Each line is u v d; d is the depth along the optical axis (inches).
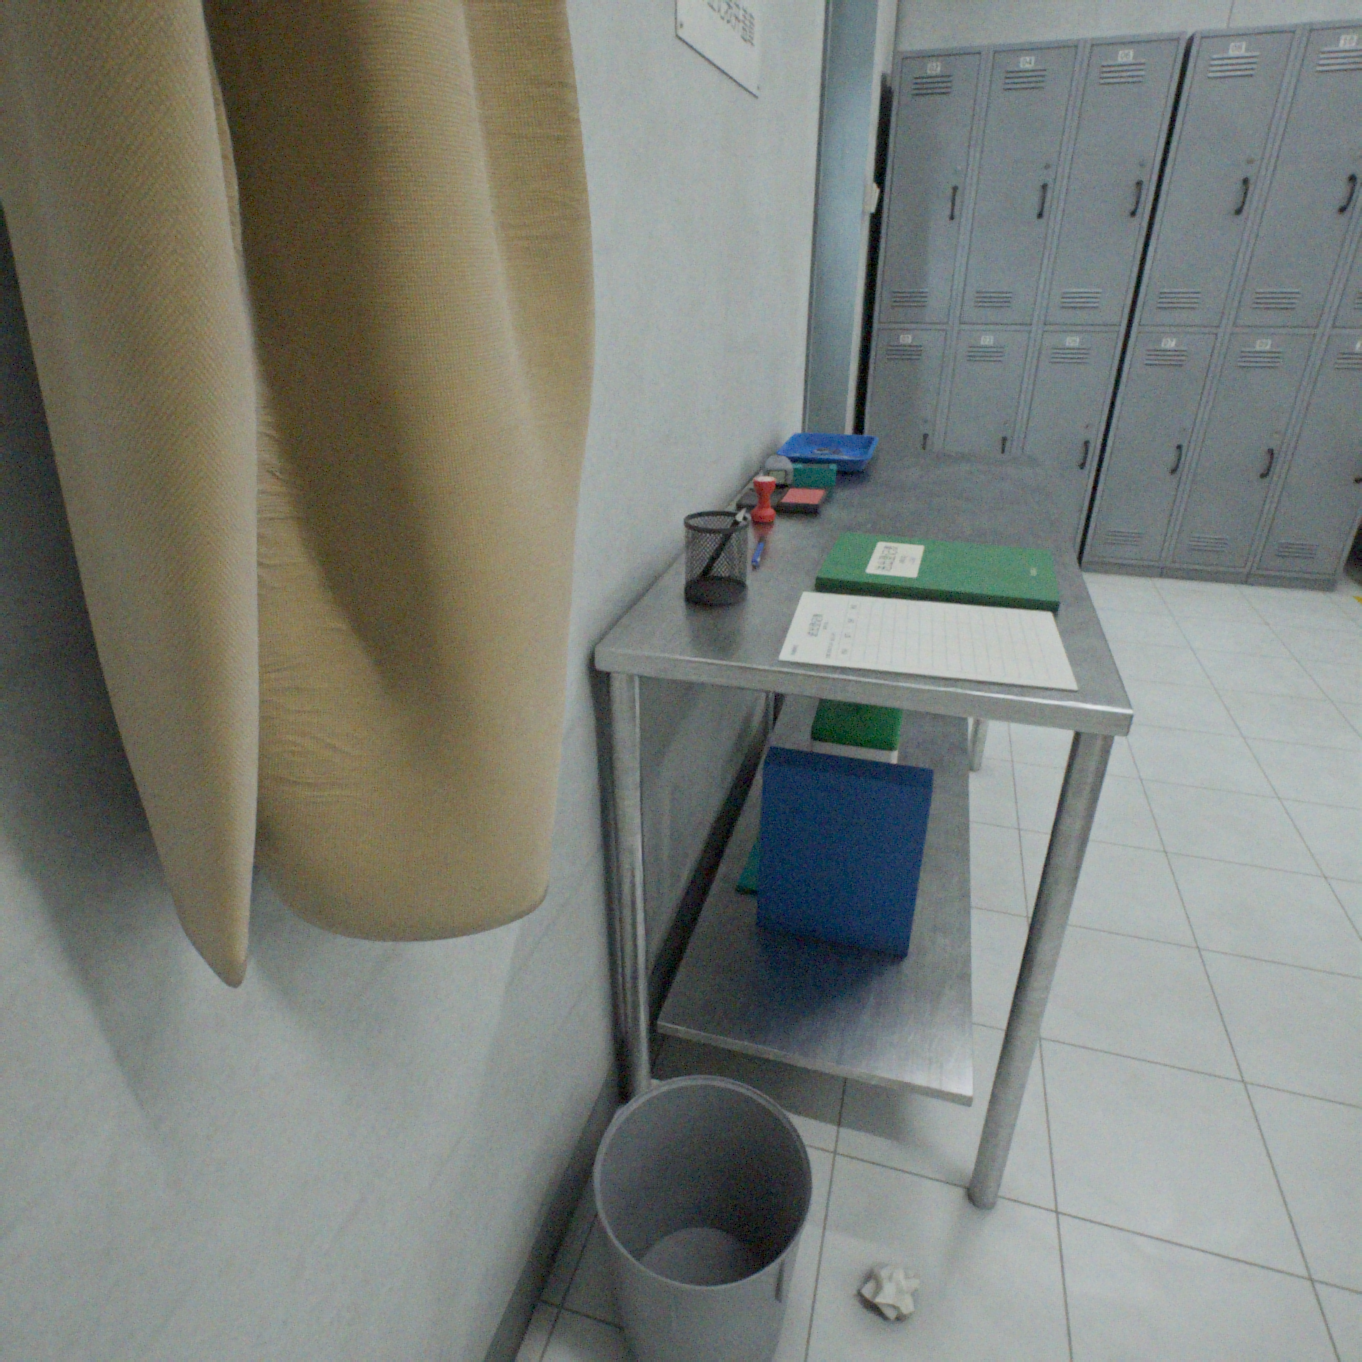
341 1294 25.00
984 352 127.36
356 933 18.88
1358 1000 58.06
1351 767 84.34
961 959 52.75
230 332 9.32
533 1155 38.84
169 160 7.97
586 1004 43.53
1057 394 126.95
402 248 12.61
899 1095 51.79
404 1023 26.56
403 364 13.29
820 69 74.01
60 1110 15.41
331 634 16.17
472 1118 32.14
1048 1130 49.63
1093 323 121.77
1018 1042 40.00
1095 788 33.56
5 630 13.45
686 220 43.66
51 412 11.03
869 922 52.58
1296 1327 40.43
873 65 104.75
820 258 115.44
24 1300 15.19
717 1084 40.74
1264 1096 51.51
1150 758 86.16
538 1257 40.83
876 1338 40.16
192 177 8.20
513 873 19.19
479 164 13.31
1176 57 107.01
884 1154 48.39
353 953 23.50
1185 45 109.81
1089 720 32.08
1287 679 101.86
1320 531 124.68
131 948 16.46
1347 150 106.11
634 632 38.54
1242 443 122.78
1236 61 105.51
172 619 10.65
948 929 55.11
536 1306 41.42
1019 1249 43.70
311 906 18.30
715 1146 42.30
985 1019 56.89
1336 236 109.94
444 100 12.21
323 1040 22.68
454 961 29.23
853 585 43.21
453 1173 31.16
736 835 64.28
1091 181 114.85
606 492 37.55
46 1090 15.10
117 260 8.39
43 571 13.92
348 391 13.95
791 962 52.65
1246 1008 57.53
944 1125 49.97
